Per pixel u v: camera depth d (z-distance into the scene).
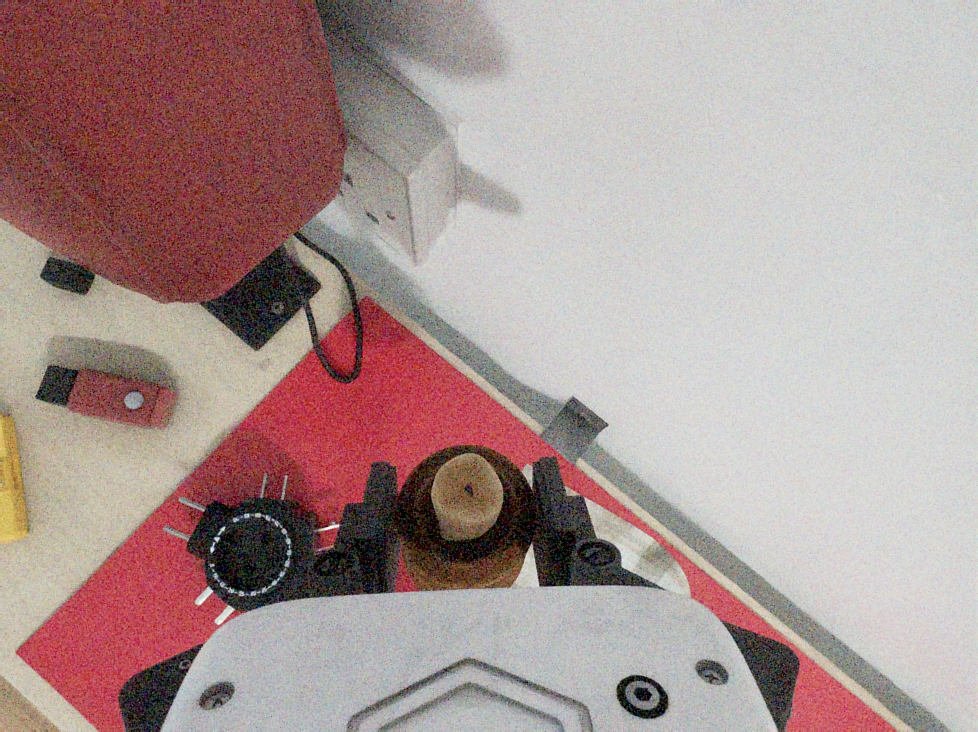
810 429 0.264
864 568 0.336
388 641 0.120
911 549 0.286
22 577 0.413
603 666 0.115
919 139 0.139
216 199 0.186
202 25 0.149
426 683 0.112
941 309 0.171
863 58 0.134
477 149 0.268
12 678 0.399
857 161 0.153
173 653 0.405
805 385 0.241
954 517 0.243
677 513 0.493
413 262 0.322
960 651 0.338
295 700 0.109
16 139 0.144
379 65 0.261
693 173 0.193
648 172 0.207
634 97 0.185
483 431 0.456
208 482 0.434
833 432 0.254
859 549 0.322
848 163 0.155
